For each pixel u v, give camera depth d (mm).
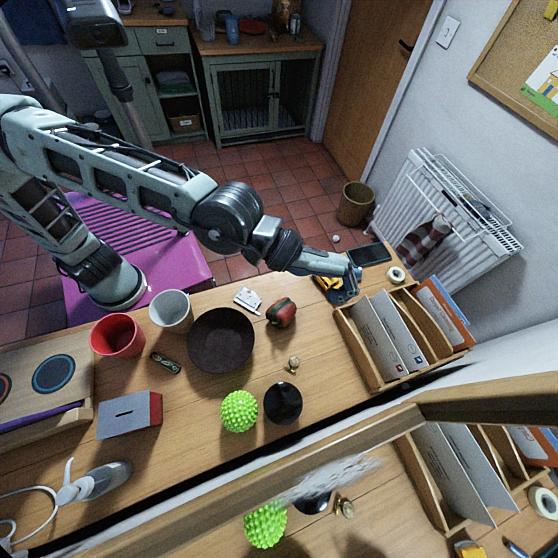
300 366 686
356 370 693
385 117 1574
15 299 1509
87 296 918
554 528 86
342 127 2173
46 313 1482
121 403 532
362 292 818
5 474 527
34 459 543
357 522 137
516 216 1064
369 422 317
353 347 696
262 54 1877
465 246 1179
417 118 1382
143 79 1858
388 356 640
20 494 513
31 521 495
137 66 1788
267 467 299
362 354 653
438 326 691
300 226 1983
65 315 1484
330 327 750
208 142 2431
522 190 1021
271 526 176
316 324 751
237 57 1839
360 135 1977
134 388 625
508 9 905
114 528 481
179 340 694
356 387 671
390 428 307
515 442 154
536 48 868
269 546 151
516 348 639
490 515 104
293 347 711
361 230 2016
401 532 116
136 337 605
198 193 310
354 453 265
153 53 1756
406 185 1413
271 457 527
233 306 757
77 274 703
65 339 651
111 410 524
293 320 751
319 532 143
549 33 829
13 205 444
